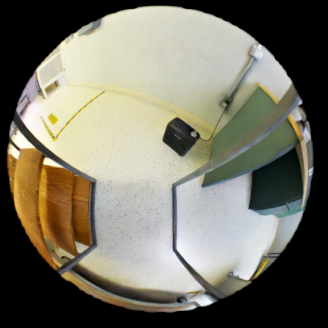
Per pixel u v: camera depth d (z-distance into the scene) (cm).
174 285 30.3
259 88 27.4
